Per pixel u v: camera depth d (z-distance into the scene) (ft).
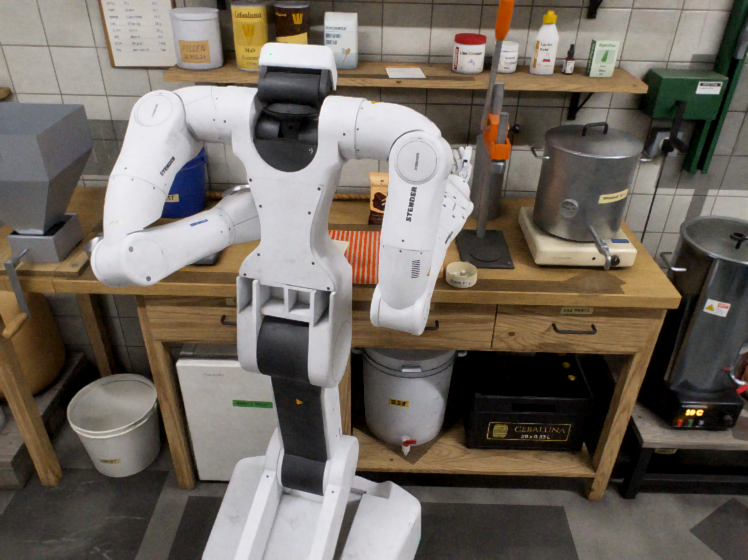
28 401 6.220
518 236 6.085
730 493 6.935
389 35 6.019
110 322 8.016
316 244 3.581
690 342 6.040
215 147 6.680
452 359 6.436
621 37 5.993
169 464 7.126
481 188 5.746
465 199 4.339
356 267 5.485
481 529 6.465
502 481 7.014
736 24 5.764
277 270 3.648
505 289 5.230
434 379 6.317
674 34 5.970
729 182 6.803
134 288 5.232
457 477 7.050
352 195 6.682
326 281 3.591
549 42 5.616
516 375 7.464
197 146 3.579
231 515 5.126
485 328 5.505
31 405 6.276
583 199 5.242
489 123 5.224
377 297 3.384
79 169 5.386
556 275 5.449
